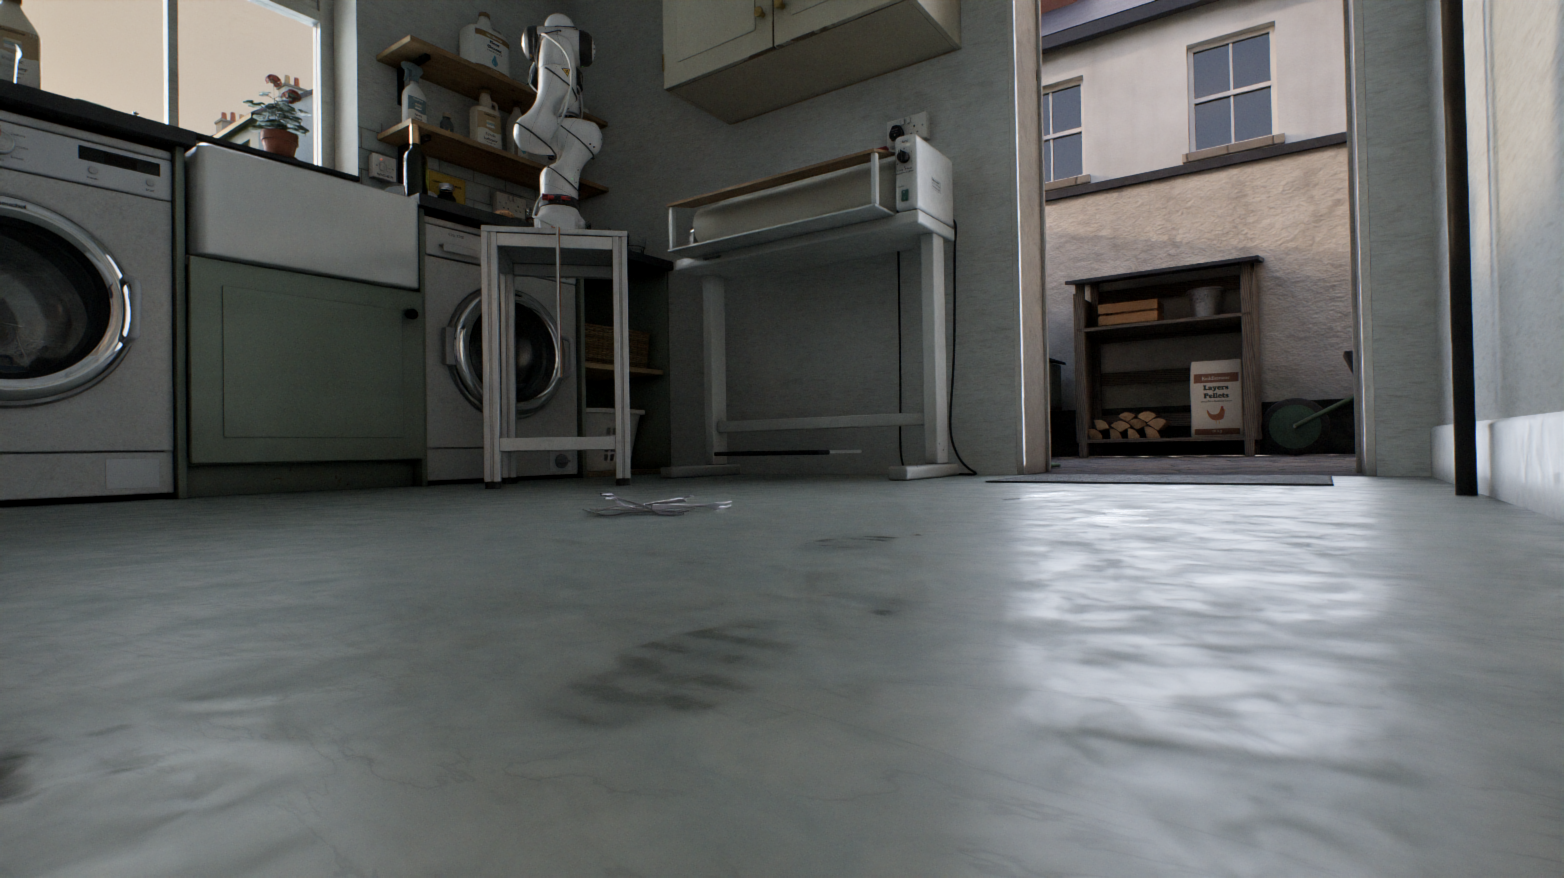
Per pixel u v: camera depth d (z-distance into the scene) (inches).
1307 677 11.96
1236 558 24.19
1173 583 20.12
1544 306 37.22
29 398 64.27
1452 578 20.07
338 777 8.89
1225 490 57.52
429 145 115.37
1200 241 202.02
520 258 94.05
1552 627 14.76
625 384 85.08
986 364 97.57
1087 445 201.11
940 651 13.88
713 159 123.61
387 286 90.35
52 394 65.43
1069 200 221.24
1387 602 17.30
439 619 17.36
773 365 116.78
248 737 10.21
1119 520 36.73
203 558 28.81
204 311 74.63
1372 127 75.11
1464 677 11.80
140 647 15.24
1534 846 6.91
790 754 9.32
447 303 97.20
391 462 92.09
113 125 69.01
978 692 11.53
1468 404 48.23
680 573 23.26
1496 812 7.55
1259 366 190.62
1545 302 37.04
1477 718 10.08
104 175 69.70
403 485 93.23
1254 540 28.46
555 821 7.73
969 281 98.86
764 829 7.49
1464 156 48.39
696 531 35.27
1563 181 33.84
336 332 84.52
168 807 8.19
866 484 77.21
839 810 7.86
